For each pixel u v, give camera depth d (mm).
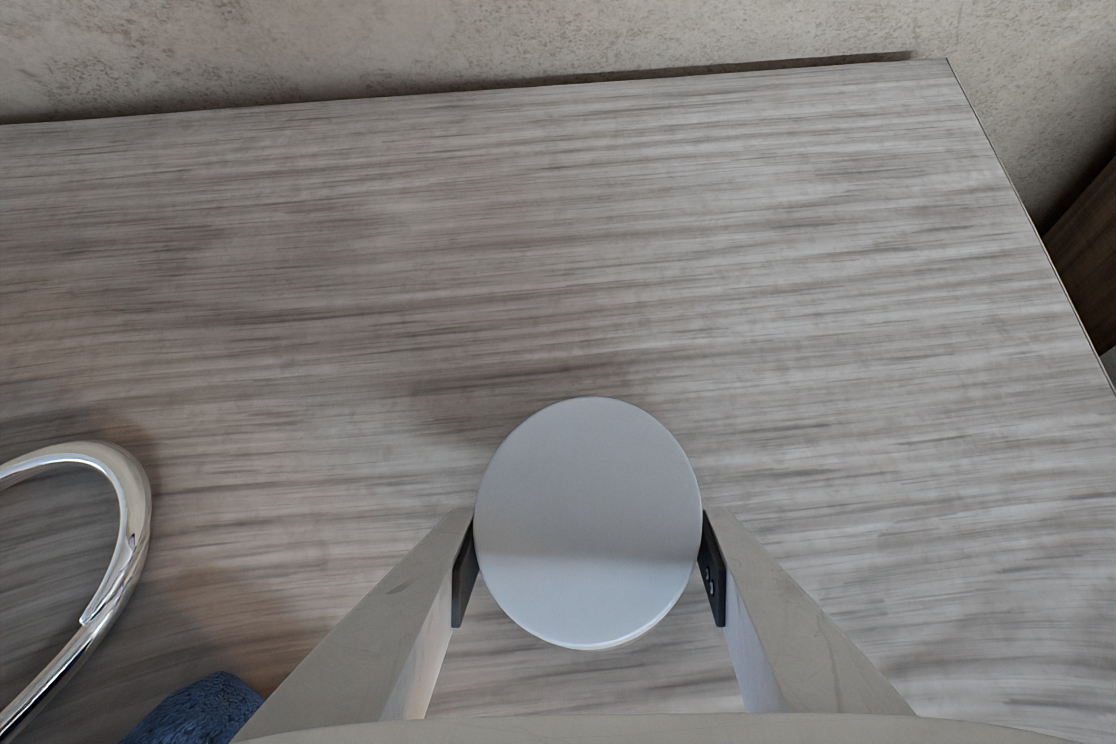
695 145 298
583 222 274
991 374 235
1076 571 199
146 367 239
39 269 263
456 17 309
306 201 282
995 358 239
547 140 300
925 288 255
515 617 151
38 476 219
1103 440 221
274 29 306
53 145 301
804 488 214
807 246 267
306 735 76
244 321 250
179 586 199
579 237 270
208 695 170
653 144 298
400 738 75
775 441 223
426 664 125
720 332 245
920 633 190
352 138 302
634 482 169
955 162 291
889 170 289
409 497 213
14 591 202
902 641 189
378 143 300
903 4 327
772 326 247
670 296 254
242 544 205
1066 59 368
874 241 268
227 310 252
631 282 258
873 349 241
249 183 288
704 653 188
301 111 312
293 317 251
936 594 195
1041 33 351
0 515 213
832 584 198
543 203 280
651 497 166
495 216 276
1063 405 228
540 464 171
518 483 169
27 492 216
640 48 334
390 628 120
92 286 259
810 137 300
